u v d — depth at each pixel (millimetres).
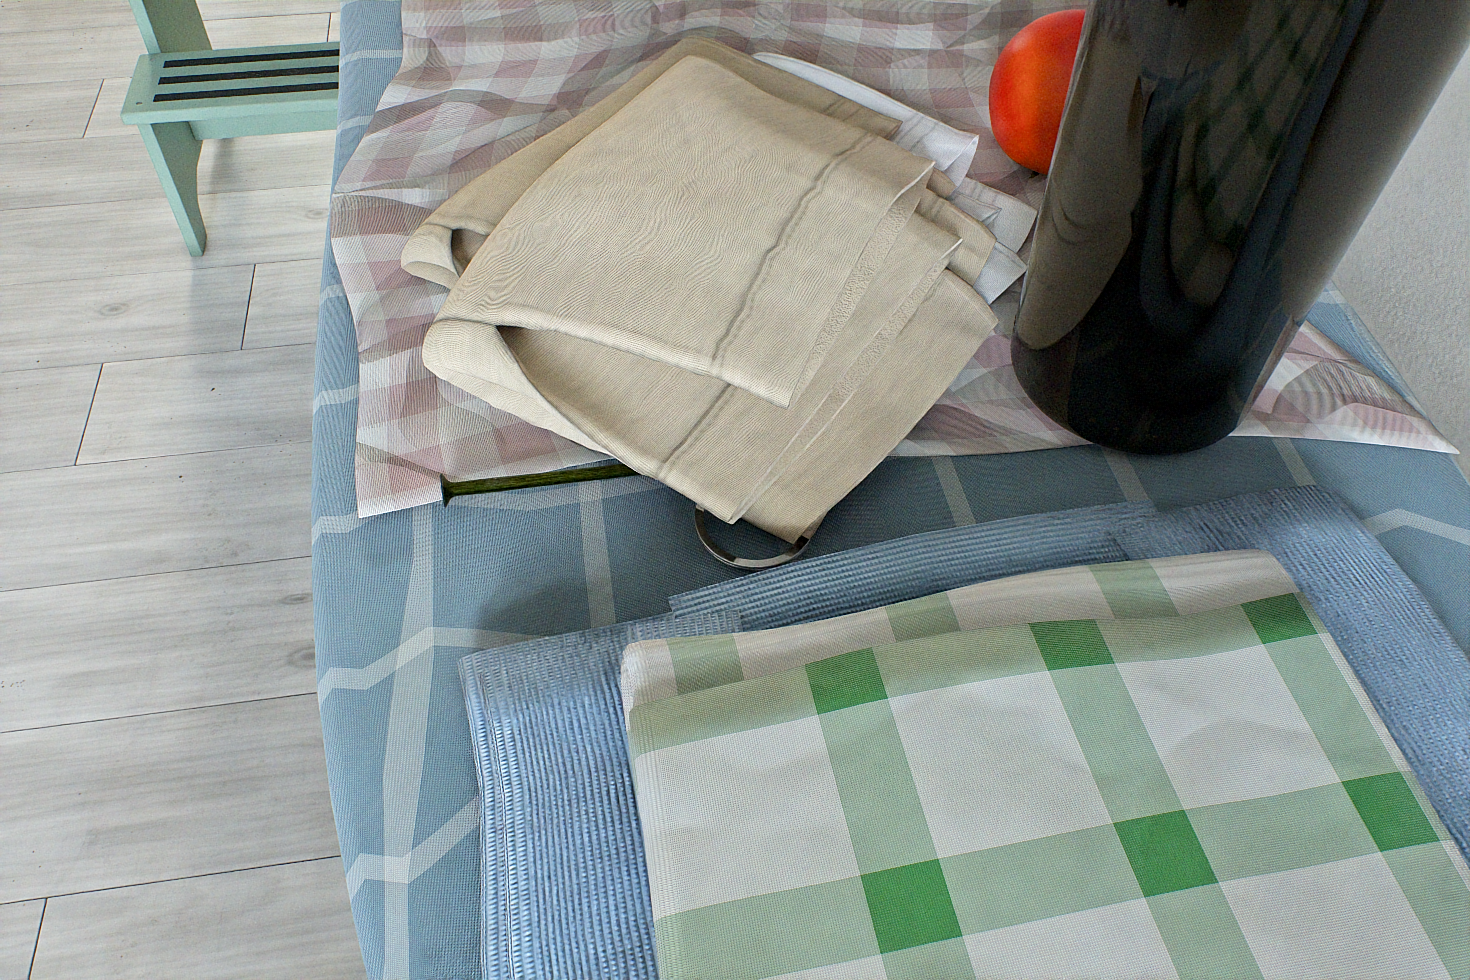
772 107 400
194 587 1357
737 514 297
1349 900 218
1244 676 251
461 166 421
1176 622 260
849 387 327
